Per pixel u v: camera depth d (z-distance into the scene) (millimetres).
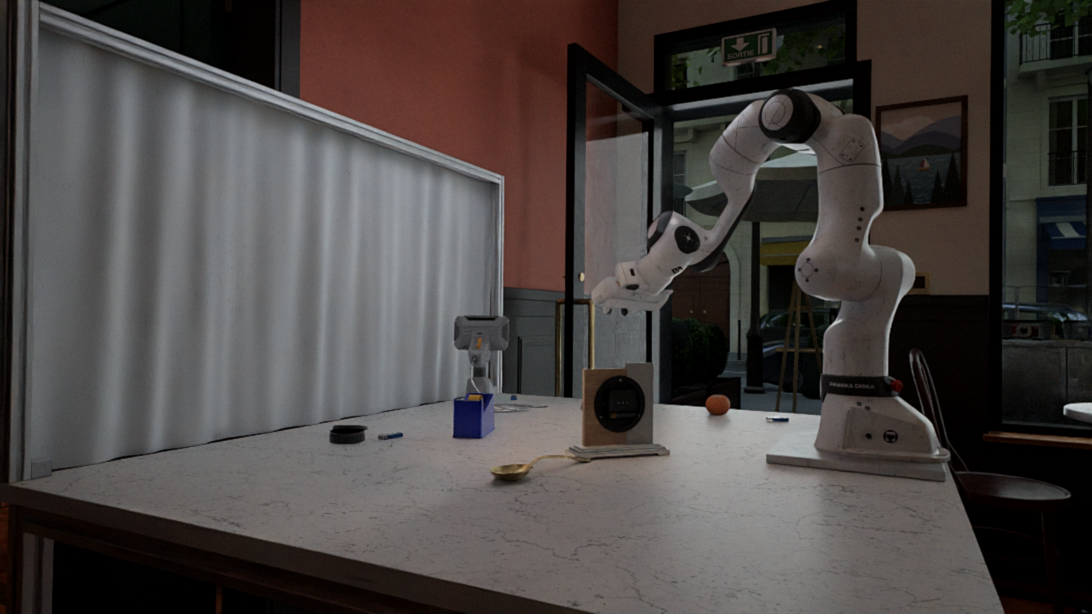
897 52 3001
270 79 1665
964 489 2329
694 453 1315
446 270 2112
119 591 1888
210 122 1381
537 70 2838
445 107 2275
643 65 3554
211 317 1379
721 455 1299
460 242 2179
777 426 1663
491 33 2524
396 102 2057
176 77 1310
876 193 1261
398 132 2065
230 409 1440
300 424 1598
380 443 1383
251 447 1329
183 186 1331
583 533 818
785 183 6757
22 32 1047
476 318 2056
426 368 2035
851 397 1245
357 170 1758
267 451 1292
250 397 1474
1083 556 2662
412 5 2122
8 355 1038
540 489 1025
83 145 1169
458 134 2341
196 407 1346
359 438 1386
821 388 1304
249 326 1475
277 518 867
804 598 636
